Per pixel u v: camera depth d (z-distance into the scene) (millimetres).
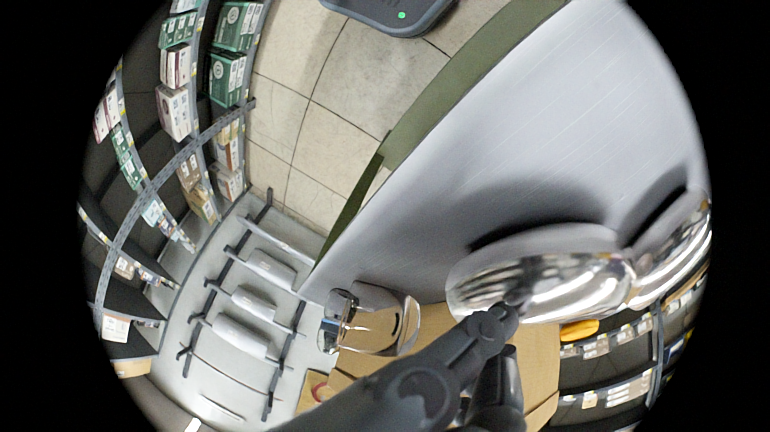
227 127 856
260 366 1090
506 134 74
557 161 73
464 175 97
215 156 1143
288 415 943
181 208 1073
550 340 208
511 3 257
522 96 59
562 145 67
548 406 133
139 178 303
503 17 312
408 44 630
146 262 478
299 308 1514
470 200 109
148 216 422
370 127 1007
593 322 211
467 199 109
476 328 54
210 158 1252
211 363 816
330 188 1452
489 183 96
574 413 457
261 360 1126
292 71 786
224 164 1197
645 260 54
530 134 70
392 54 680
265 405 860
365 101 892
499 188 97
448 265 168
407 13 381
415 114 679
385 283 234
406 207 126
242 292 1217
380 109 914
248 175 1557
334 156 1211
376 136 1044
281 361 1129
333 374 328
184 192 918
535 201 96
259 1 342
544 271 74
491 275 94
